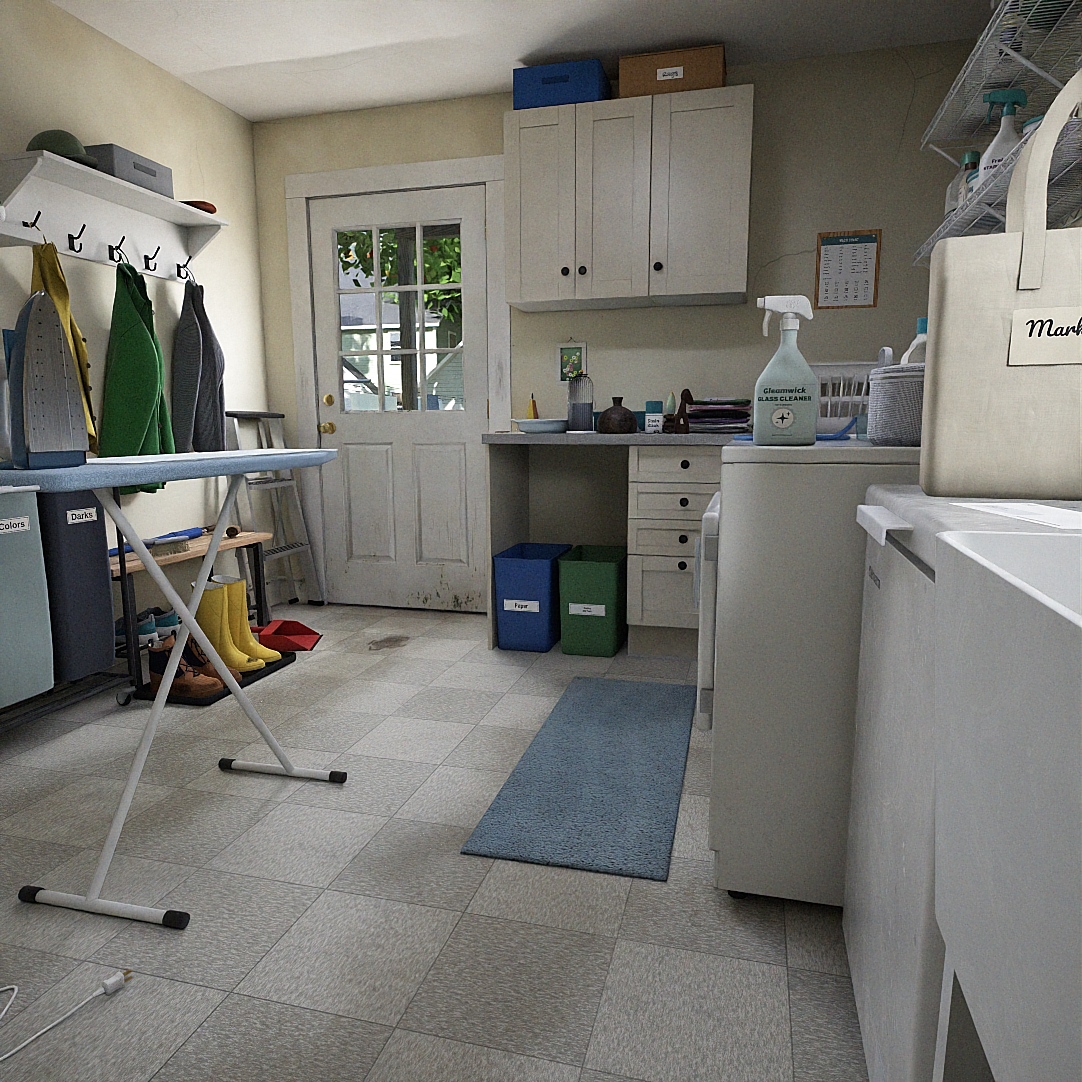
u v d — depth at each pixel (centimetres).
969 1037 67.7
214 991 131.8
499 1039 121.4
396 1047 119.9
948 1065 68.7
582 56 314.6
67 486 119.2
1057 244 97.1
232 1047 120.0
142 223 314.7
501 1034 122.4
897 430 138.3
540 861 169.6
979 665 52.5
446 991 131.7
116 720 252.4
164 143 327.1
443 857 172.3
